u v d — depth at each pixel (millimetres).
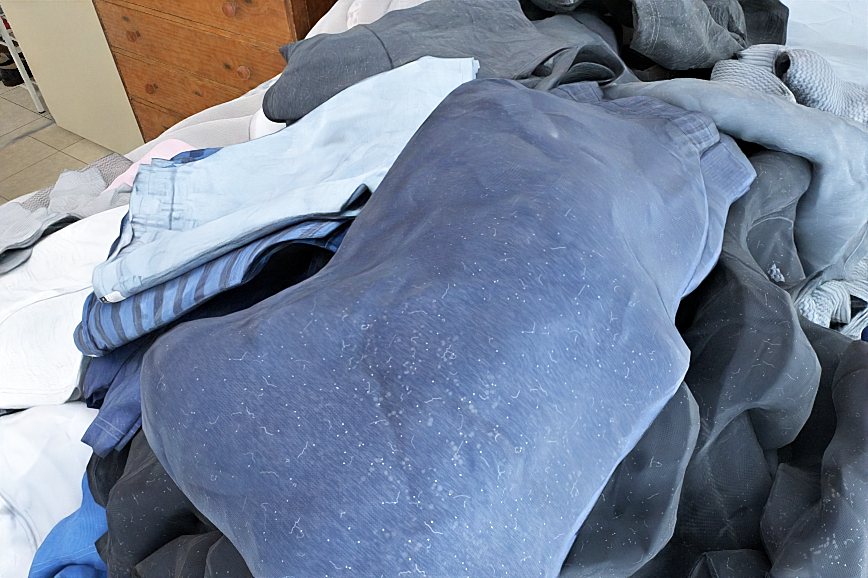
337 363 314
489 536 295
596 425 341
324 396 301
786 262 600
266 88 1443
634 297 332
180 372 311
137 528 416
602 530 400
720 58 774
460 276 322
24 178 2695
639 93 599
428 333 313
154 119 2194
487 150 392
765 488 432
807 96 736
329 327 326
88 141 2895
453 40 703
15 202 1003
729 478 437
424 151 428
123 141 2706
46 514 666
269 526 279
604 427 343
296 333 323
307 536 270
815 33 979
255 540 285
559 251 328
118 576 425
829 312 726
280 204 516
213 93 1912
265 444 286
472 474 289
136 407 501
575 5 787
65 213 931
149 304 567
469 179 376
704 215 436
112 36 2042
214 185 651
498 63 677
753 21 912
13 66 3105
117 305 592
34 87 3297
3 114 3100
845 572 370
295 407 295
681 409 392
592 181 369
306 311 331
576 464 333
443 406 295
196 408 303
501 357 305
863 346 474
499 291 317
